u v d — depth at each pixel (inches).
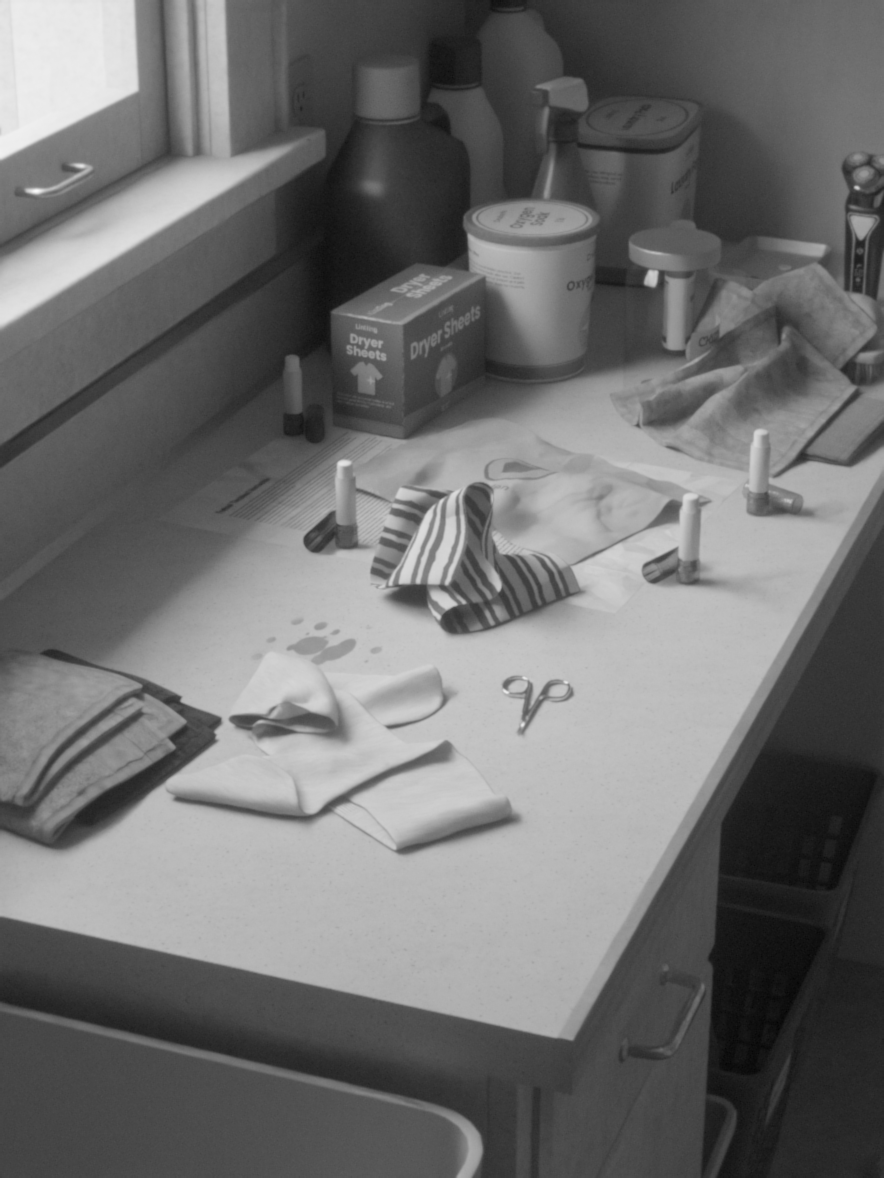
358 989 58.60
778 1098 104.36
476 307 93.09
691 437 88.62
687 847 64.95
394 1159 58.75
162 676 73.16
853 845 111.89
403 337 88.35
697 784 67.39
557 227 93.56
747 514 83.96
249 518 83.61
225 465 87.87
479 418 91.99
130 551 81.21
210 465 87.87
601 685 72.65
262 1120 59.77
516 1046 57.36
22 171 80.44
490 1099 58.52
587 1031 57.88
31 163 80.90
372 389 89.74
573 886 62.71
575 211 95.45
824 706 118.70
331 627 76.12
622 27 109.80
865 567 115.05
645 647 74.89
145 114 87.90
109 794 66.19
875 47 106.17
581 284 94.20
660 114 106.45
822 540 82.02
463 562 76.77
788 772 119.53
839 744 119.23
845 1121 112.20
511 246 92.68
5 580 78.52
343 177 94.46
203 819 65.70
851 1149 110.37
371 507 84.46
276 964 59.54
